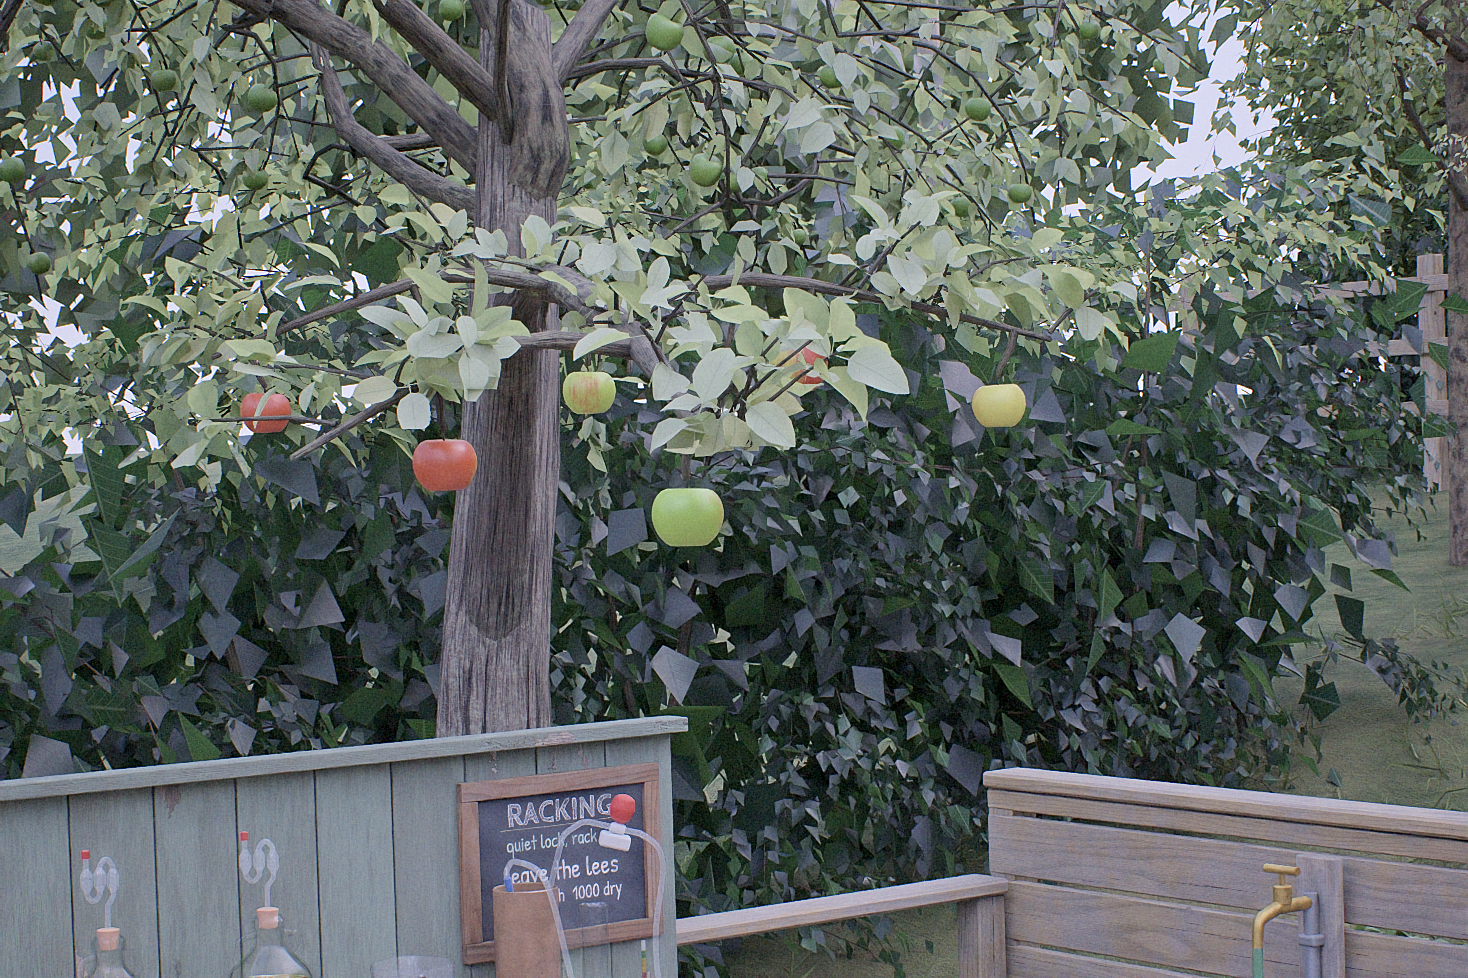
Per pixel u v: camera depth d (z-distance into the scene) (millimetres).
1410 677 10275
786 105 6703
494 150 5429
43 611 6483
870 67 6492
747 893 8132
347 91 21165
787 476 9352
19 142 20830
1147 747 9112
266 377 6845
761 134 7373
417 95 5561
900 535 8936
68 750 5986
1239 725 10492
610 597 8288
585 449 7941
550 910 4629
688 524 2930
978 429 8805
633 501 7756
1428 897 4725
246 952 4478
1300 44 19878
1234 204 9455
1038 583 8921
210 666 7777
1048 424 10048
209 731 6849
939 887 5432
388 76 5591
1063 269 3541
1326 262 10257
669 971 4970
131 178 7245
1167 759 9463
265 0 5658
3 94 19188
